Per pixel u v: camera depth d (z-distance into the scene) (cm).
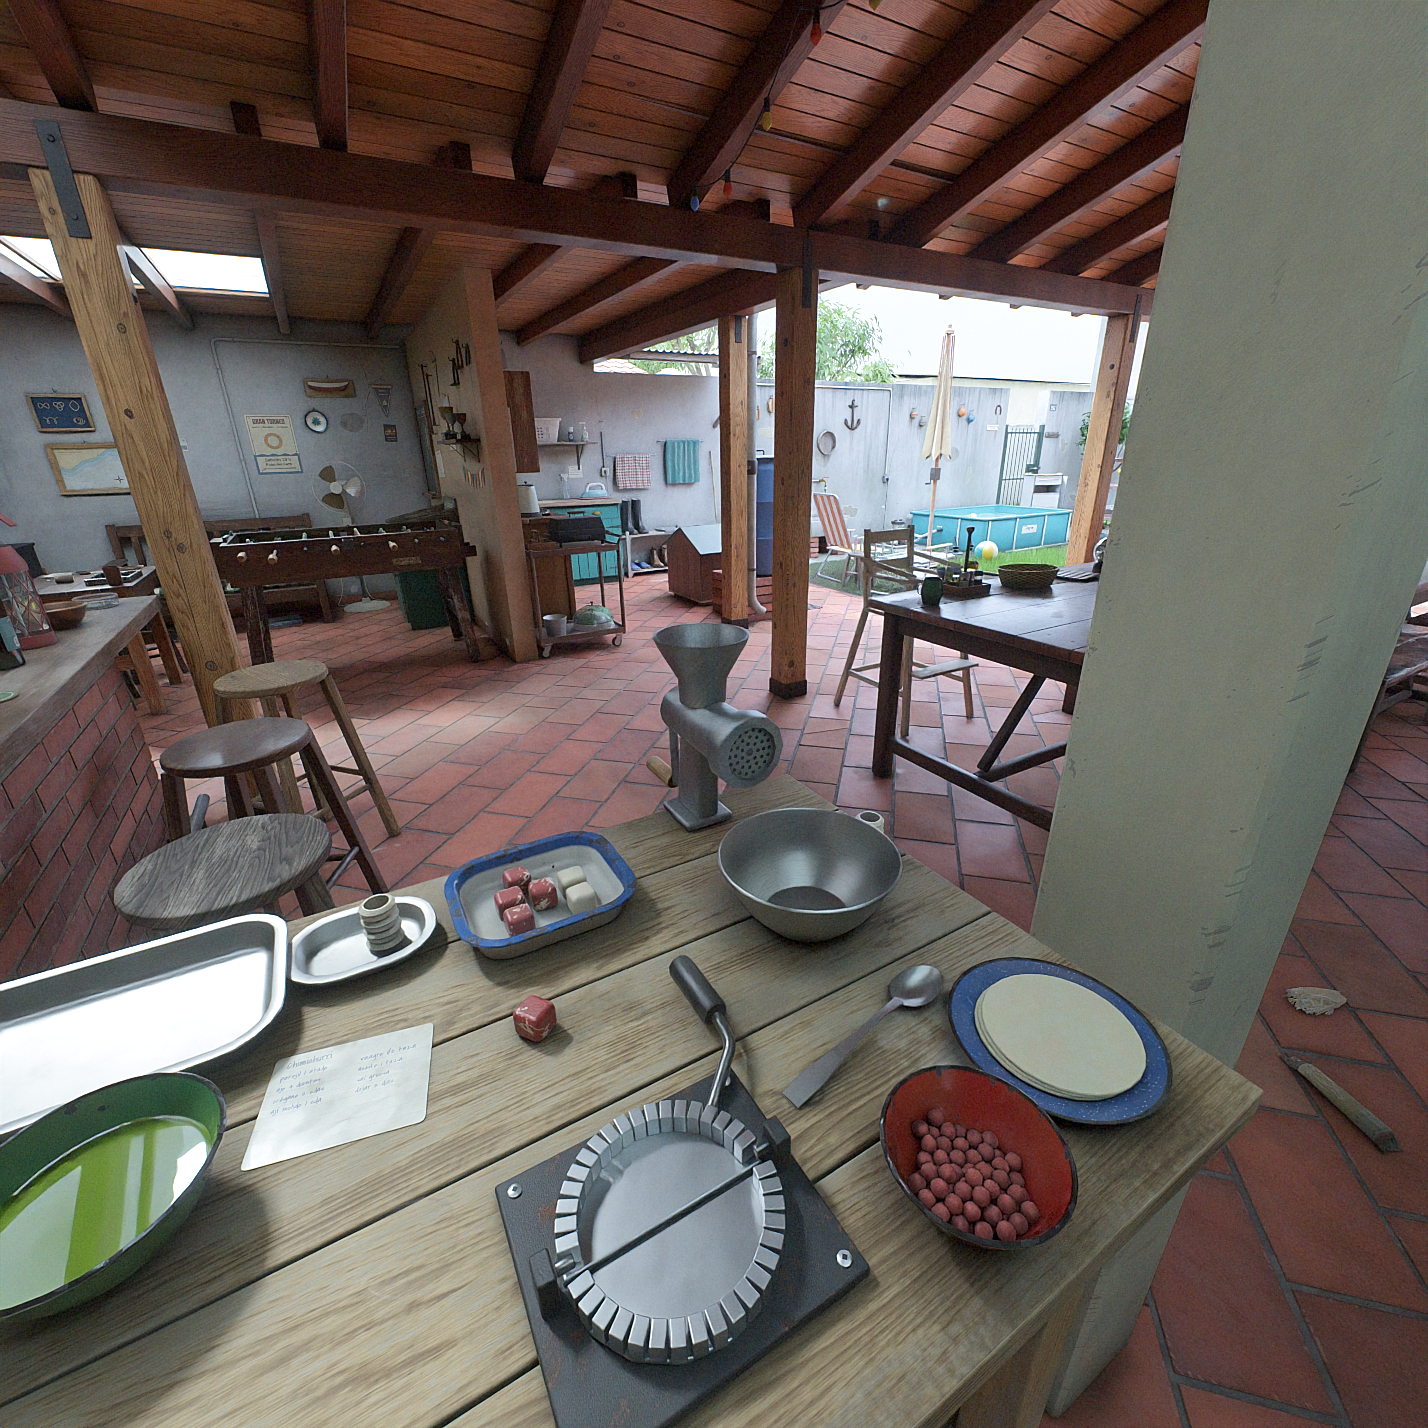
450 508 523.2
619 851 84.5
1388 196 43.6
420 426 596.2
